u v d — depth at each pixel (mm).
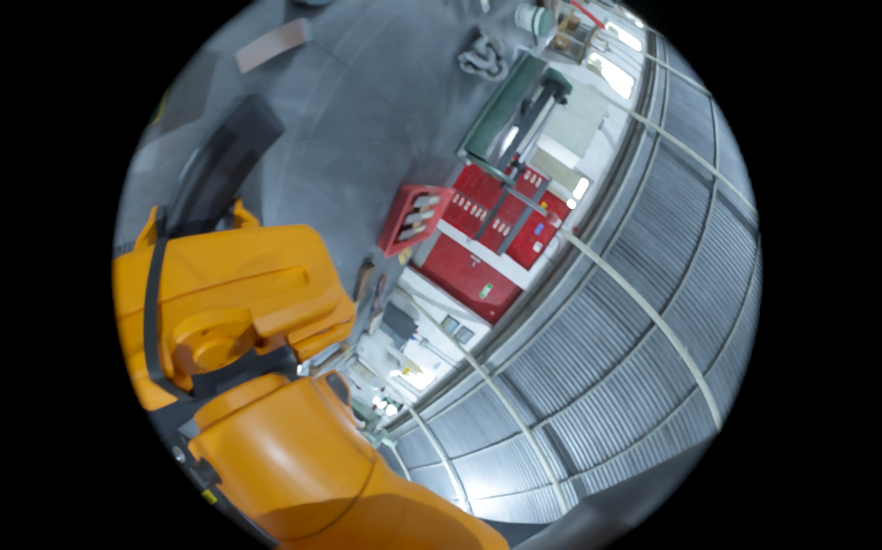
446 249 3591
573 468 1438
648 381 1235
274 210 186
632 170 1632
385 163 319
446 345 3870
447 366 4002
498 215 2148
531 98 450
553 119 1773
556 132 1816
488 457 2659
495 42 207
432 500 52
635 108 1456
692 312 933
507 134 512
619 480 700
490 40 206
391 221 443
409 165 385
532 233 2464
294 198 205
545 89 439
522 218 2045
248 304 70
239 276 72
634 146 1561
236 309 58
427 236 675
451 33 166
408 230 534
